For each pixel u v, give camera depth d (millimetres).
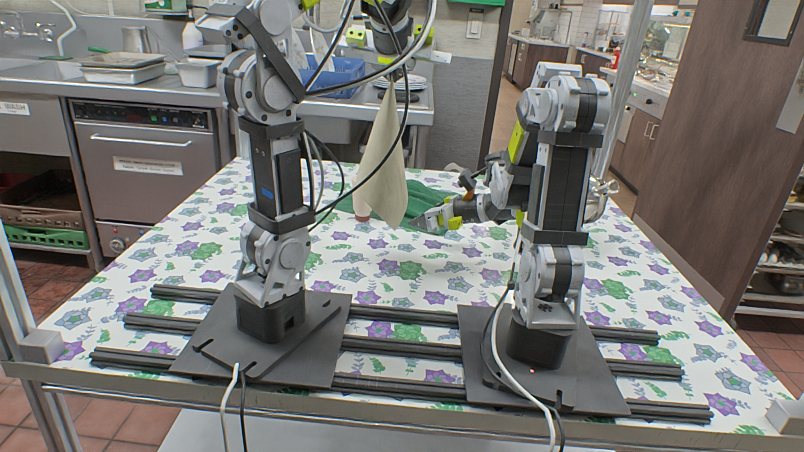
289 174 610
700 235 2089
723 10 2025
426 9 2253
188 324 735
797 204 1923
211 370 643
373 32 713
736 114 1909
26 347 645
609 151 1464
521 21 9574
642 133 3593
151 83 1911
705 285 2026
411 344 739
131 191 2002
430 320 811
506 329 761
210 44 2340
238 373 637
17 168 2755
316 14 2196
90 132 1894
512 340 689
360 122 2129
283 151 596
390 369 709
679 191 2272
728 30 1986
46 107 1832
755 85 1811
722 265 1931
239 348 673
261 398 657
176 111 1835
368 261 996
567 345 669
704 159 2099
